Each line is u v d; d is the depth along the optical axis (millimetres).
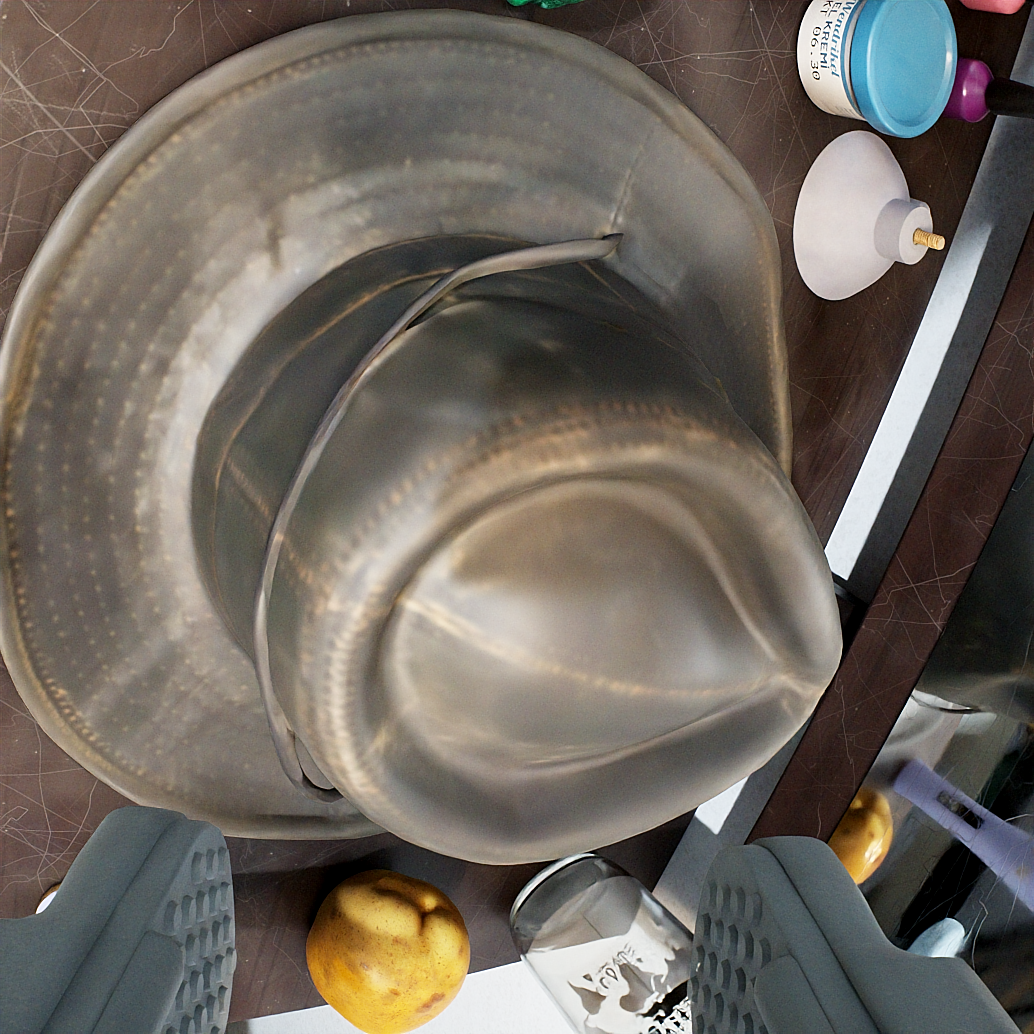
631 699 240
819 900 73
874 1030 56
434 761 249
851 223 381
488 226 285
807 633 266
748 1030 73
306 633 212
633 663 235
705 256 351
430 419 210
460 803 250
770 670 294
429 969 368
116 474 270
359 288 256
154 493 280
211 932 80
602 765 274
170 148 233
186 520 287
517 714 235
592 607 227
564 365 222
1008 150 452
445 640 226
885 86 327
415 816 238
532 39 263
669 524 242
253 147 246
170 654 305
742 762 283
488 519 223
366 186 268
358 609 206
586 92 285
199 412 273
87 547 270
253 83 234
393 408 218
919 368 493
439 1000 374
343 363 237
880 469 509
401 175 271
